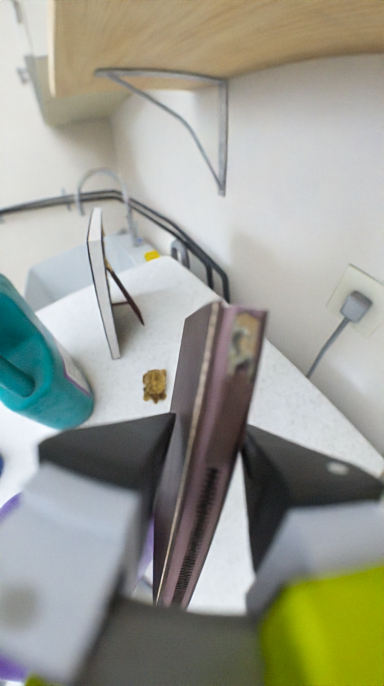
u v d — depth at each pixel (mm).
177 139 372
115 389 290
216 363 61
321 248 244
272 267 349
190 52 118
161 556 67
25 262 830
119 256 994
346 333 265
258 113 200
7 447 217
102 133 654
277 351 323
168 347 340
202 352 68
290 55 107
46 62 144
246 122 224
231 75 177
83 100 354
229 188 336
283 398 267
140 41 91
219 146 290
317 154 177
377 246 174
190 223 521
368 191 153
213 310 65
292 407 256
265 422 247
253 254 376
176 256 607
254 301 444
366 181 149
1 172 522
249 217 335
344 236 206
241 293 475
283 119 180
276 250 321
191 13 62
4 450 213
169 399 278
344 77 99
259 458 50
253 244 362
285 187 242
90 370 313
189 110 291
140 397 281
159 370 286
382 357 219
